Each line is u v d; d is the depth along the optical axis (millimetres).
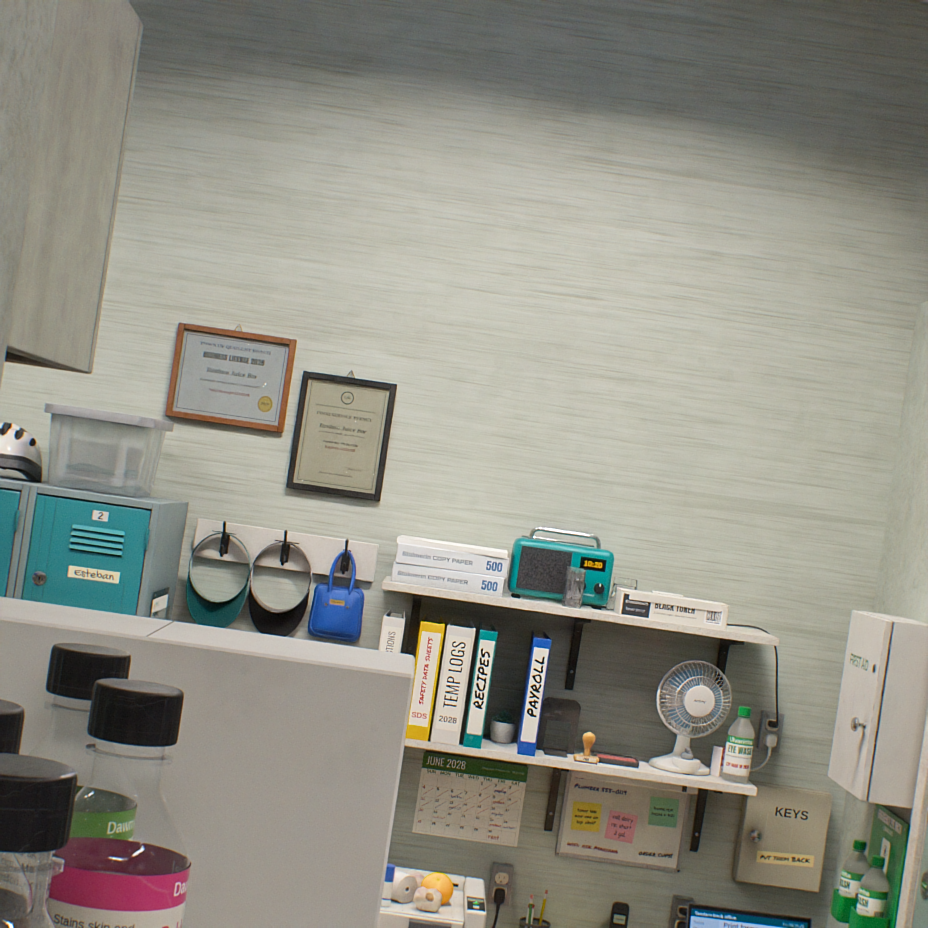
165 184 4579
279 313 4585
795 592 4611
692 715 4389
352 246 4588
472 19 4594
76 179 1481
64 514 4106
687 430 4605
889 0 4615
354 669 642
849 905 4181
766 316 4609
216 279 4581
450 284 4593
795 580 4611
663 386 4604
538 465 4598
